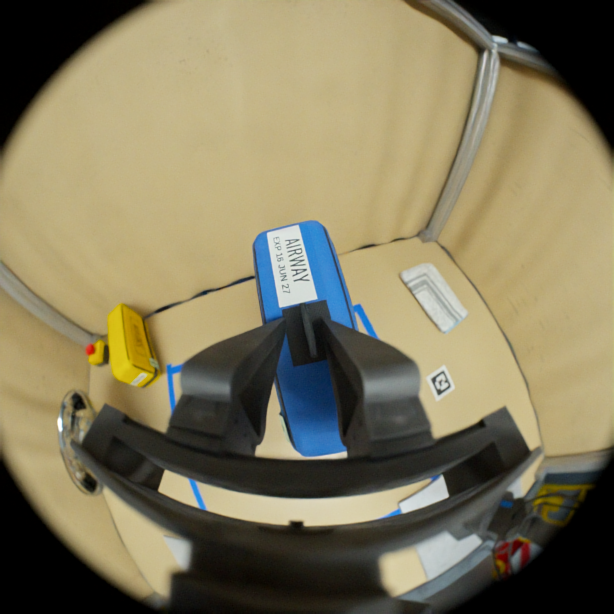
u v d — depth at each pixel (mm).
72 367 287
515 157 182
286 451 309
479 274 469
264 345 82
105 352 384
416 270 502
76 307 298
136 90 75
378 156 327
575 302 138
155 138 164
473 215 418
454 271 534
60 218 133
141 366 292
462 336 415
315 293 135
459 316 414
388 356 59
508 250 334
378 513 216
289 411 120
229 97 160
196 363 53
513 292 346
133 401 339
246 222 382
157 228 305
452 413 317
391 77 161
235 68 118
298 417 117
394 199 449
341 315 132
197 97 142
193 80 113
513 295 348
